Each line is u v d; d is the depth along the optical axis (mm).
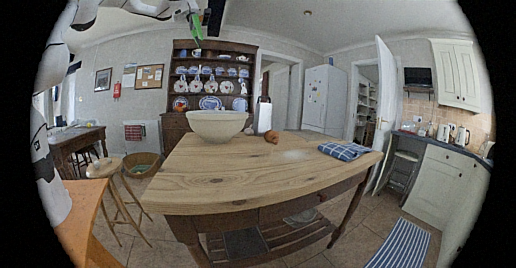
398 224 628
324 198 349
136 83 1455
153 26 1294
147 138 1636
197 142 550
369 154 495
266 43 2159
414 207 645
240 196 237
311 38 2066
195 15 355
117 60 1168
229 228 284
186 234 222
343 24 1361
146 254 392
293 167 381
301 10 1293
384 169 1189
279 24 1744
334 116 2173
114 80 1234
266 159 433
